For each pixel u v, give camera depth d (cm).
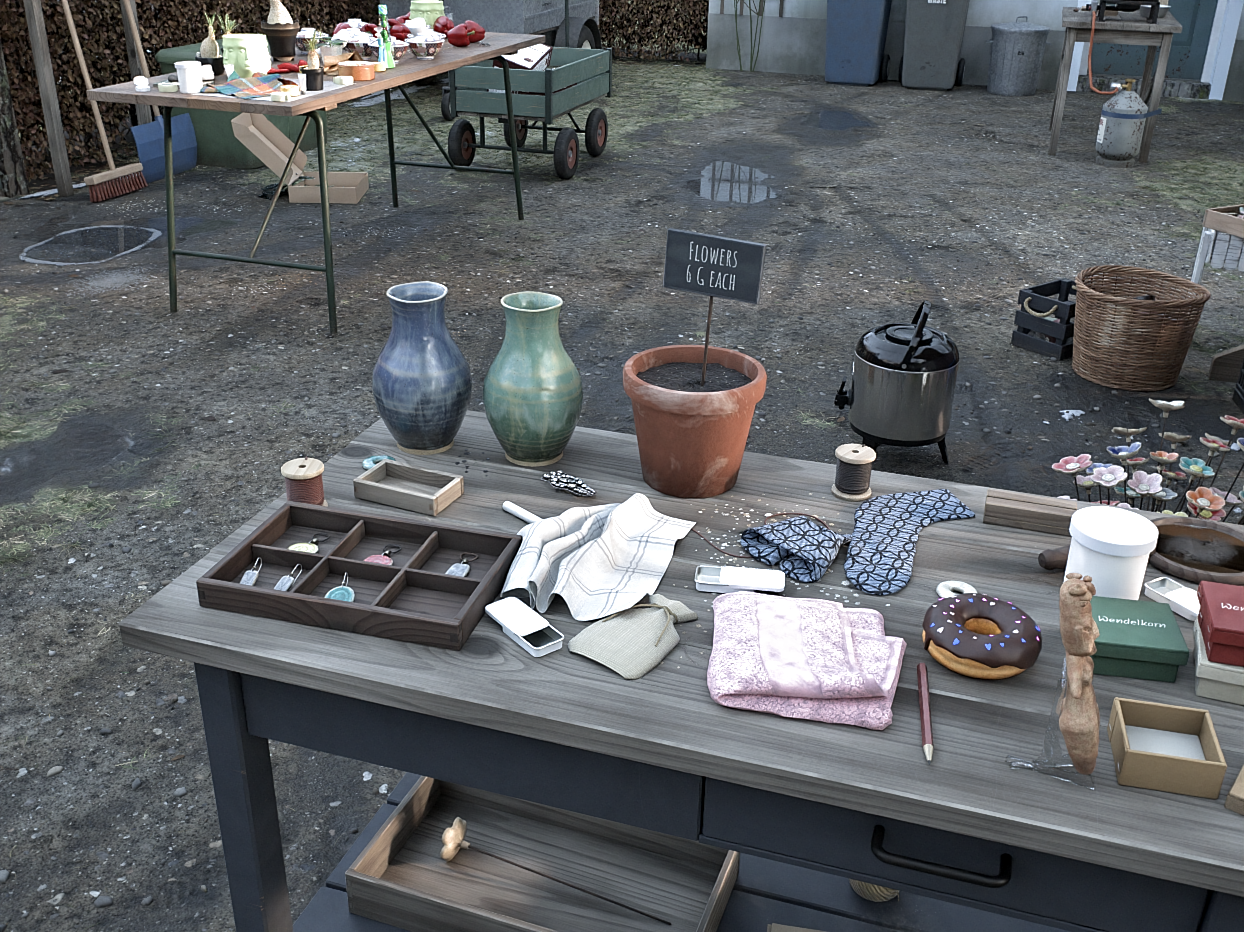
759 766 92.6
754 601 107.4
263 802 119.5
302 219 536.2
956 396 363.7
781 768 92.1
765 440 332.4
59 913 177.1
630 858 148.1
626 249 502.2
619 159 662.7
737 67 991.3
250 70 387.1
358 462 138.4
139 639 108.0
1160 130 776.6
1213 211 392.3
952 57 893.8
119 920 176.1
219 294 438.6
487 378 135.5
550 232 524.2
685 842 146.6
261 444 324.0
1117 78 916.0
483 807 155.7
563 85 602.9
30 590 256.3
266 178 607.1
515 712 97.9
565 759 103.8
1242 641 97.4
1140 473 197.3
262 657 104.2
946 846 95.0
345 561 114.2
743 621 104.3
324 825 194.5
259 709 112.9
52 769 204.4
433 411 136.1
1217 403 362.6
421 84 882.6
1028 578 117.9
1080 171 658.6
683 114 791.6
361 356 384.7
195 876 184.1
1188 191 619.4
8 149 554.3
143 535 278.4
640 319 422.3
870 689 95.2
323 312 422.7
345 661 103.3
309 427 334.5
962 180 632.8
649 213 557.5
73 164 627.1
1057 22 907.2
